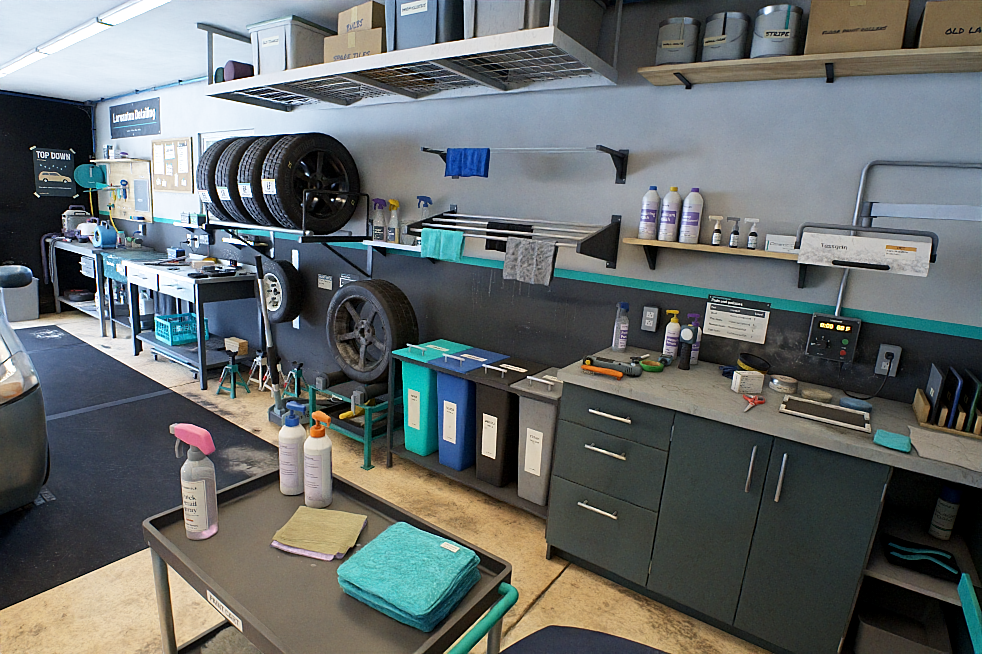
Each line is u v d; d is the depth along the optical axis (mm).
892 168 1881
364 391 2970
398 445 3323
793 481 1670
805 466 1644
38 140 5629
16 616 1731
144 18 2935
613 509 2063
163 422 3371
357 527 1093
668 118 2323
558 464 2183
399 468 3031
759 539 1755
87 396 3682
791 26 1844
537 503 2538
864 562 1594
